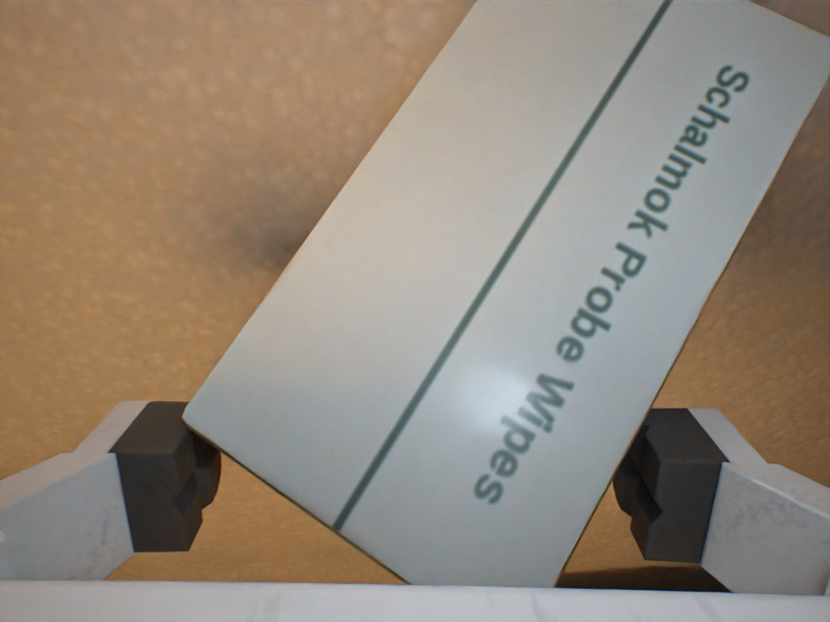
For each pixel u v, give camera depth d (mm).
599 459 83
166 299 220
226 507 320
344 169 190
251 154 184
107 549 88
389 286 92
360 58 167
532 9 105
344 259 94
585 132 97
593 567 405
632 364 87
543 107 99
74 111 171
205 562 360
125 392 253
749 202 93
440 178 97
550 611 51
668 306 89
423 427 86
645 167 95
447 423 86
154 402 99
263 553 358
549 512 82
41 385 246
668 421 95
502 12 105
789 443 318
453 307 90
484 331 89
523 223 93
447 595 53
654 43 101
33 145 177
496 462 84
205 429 89
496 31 104
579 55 101
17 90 166
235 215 198
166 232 201
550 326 89
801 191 209
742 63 99
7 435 266
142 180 187
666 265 90
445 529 82
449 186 96
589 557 394
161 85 168
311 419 87
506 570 81
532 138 97
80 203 191
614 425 85
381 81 172
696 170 94
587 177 95
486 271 92
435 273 92
